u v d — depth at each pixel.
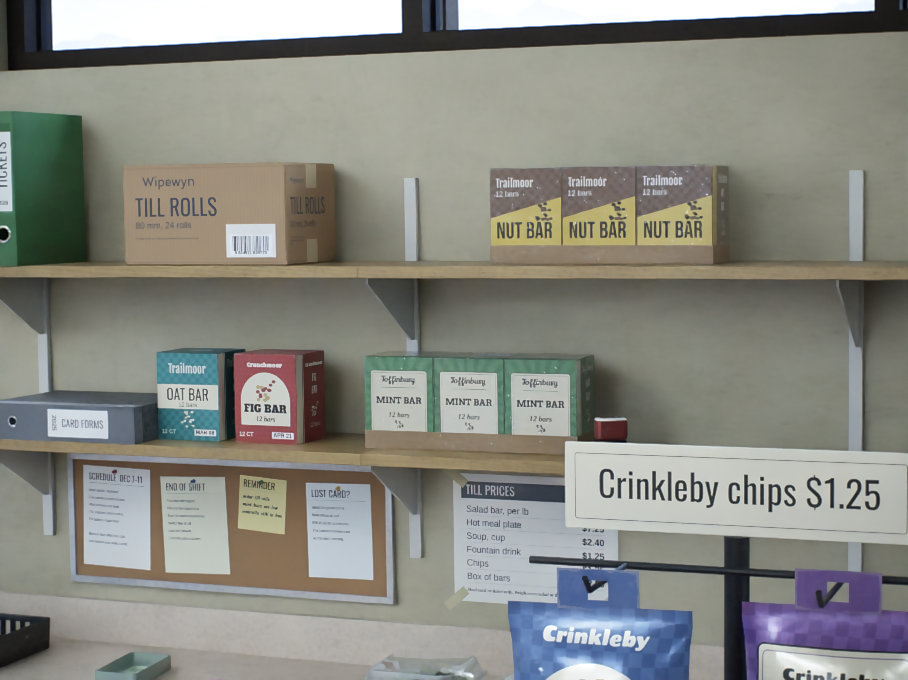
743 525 1.340
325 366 3.664
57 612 3.914
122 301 3.819
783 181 3.312
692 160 3.369
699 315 3.386
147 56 3.841
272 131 3.668
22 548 3.953
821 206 3.291
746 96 3.325
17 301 3.783
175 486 3.794
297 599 3.725
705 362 3.388
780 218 3.319
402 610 3.643
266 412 3.508
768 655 1.290
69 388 3.880
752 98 3.321
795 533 1.327
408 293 3.543
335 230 3.634
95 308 3.843
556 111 3.455
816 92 3.280
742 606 1.306
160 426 3.593
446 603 3.605
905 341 3.256
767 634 1.296
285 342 3.691
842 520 1.314
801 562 3.351
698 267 3.104
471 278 3.253
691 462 1.350
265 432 3.512
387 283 3.447
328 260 3.570
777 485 1.329
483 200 3.519
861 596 1.275
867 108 3.250
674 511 1.358
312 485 3.682
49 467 3.896
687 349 3.398
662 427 3.426
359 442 3.511
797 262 3.226
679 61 3.364
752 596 3.389
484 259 3.527
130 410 3.519
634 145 3.406
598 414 3.469
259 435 3.518
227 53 3.774
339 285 3.640
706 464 1.346
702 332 3.386
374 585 3.650
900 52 3.222
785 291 3.326
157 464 3.806
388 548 3.629
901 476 1.297
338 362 3.653
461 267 3.256
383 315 3.611
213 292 3.741
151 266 3.480
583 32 3.502
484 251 3.526
